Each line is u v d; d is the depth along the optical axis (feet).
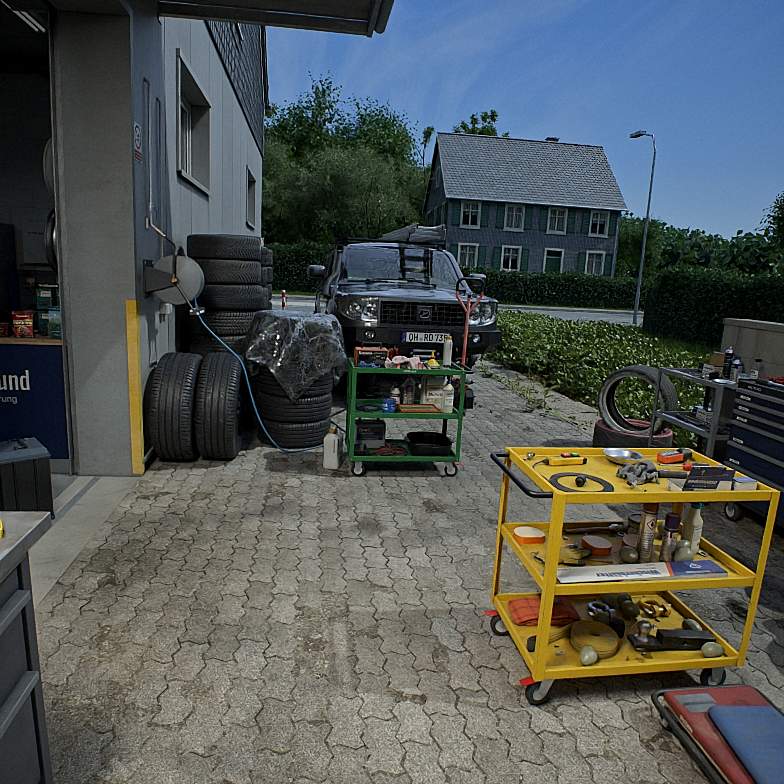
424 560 9.858
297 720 6.172
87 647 7.127
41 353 12.355
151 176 12.821
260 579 8.979
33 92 20.489
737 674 7.221
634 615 7.562
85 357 12.323
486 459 15.551
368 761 5.682
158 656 7.054
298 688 6.653
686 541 7.111
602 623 7.200
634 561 6.841
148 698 6.345
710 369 14.149
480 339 20.888
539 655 6.280
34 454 10.206
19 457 10.044
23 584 4.356
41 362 12.393
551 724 6.284
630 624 7.483
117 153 11.603
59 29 11.014
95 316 12.183
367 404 14.545
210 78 20.396
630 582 6.281
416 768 5.627
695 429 13.107
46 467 10.368
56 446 12.795
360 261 28.368
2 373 12.326
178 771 5.429
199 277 13.174
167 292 13.145
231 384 13.401
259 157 40.414
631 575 6.442
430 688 6.767
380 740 5.955
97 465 12.822
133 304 12.230
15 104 20.486
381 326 20.402
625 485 6.561
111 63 11.253
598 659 6.748
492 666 7.208
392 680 6.876
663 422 15.761
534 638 6.923
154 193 13.595
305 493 12.552
